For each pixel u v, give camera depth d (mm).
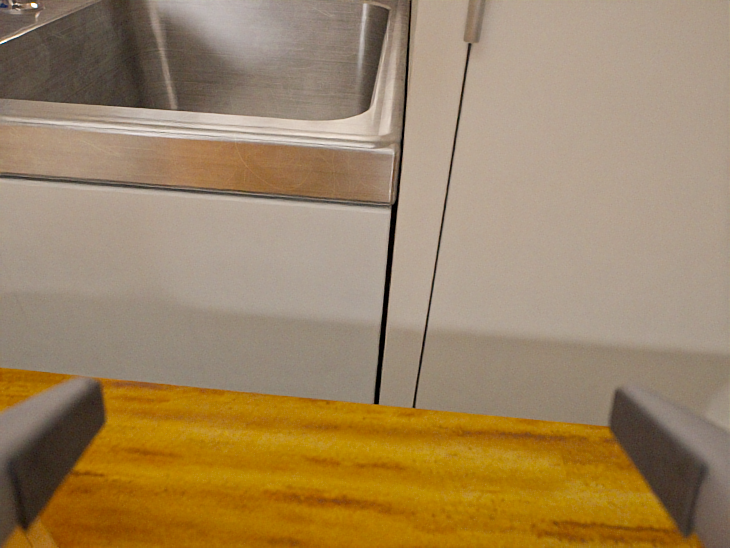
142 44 881
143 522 318
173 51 901
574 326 500
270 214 452
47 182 454
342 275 484
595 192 420
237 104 942
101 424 104
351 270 480
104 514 321
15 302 535
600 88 373
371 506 334
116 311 531
